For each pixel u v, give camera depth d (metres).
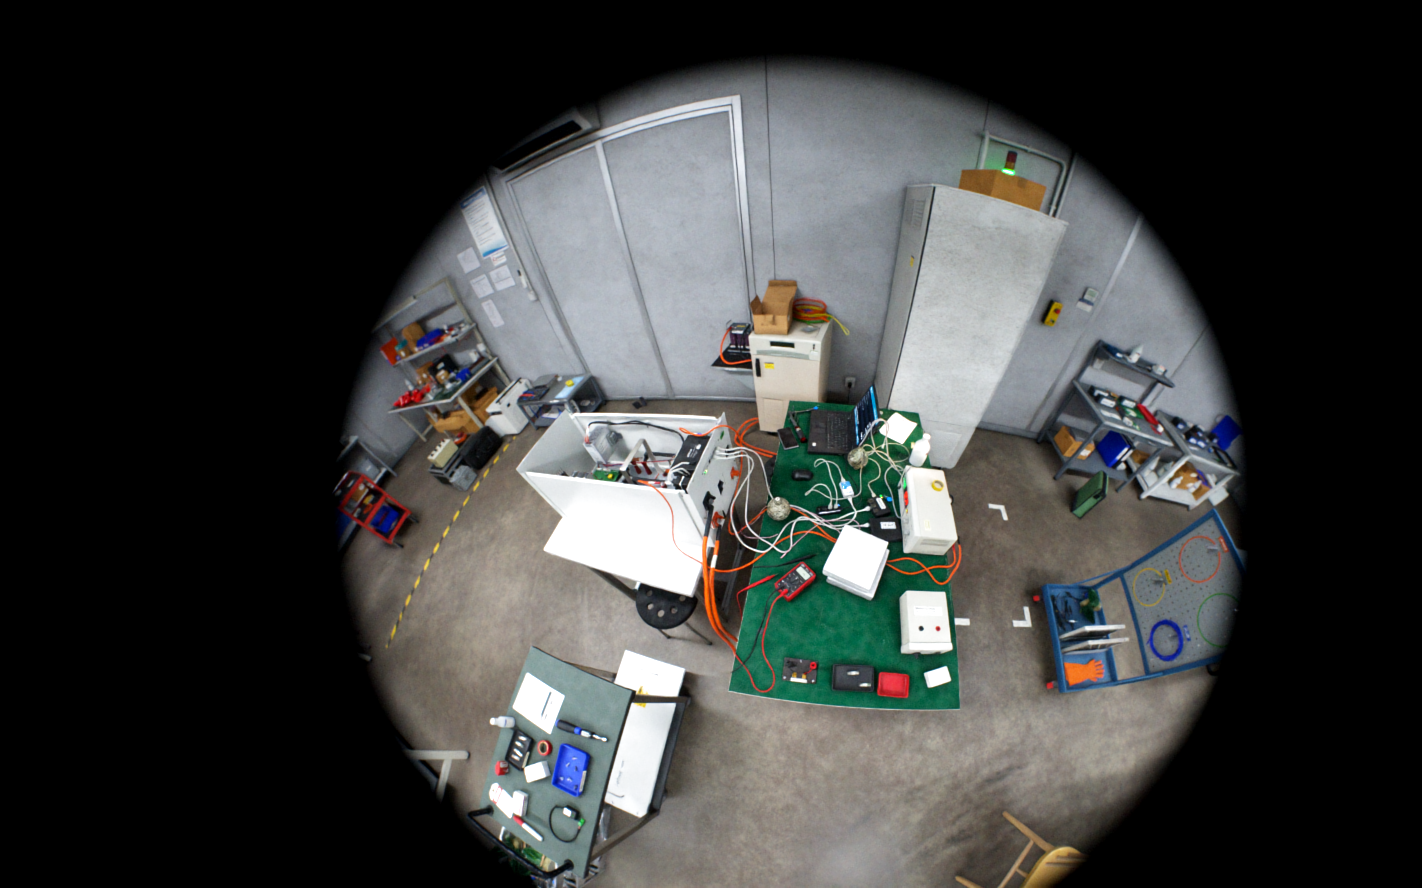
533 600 1.759
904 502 1.186
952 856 0.927
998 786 1.112
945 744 1.287
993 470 2.395
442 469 2.218
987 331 1.354
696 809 1.128
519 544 2.024
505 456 2.668
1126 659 1.383
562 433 1.157
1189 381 1.539
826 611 1.029
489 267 1.723
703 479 0.970
